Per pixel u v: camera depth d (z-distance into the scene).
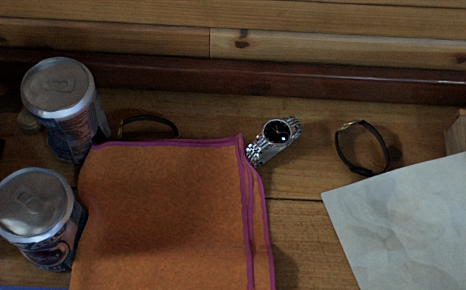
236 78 0.601
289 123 0.575
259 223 0.557
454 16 0.526
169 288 0.501
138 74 0.602
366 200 0.574
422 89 0.606
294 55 0.591
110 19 0.551
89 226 0.517
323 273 0.537
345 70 0.594
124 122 0.590
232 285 0.504
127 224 0.549
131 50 0.596
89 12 0.542
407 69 0.598
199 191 0.570
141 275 0.505
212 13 0.536
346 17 0.534
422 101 0.628
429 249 0.551
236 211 0.560
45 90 0.500
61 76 0.507
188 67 0.590
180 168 0.581
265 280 0.509
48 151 0.592
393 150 0.606
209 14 0.538
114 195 0.564
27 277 0.526
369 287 0.531
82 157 0.566
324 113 0.626
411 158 0.602
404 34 0.553
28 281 0.524
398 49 0.575
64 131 0.517
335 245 0.551
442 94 0.613
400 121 0.624
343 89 0.612
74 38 0.581
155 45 0.586
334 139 0.610
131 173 0.574
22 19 0.561
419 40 0.565
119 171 0.574
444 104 0.632
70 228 0.493
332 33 0.559
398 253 0.548
